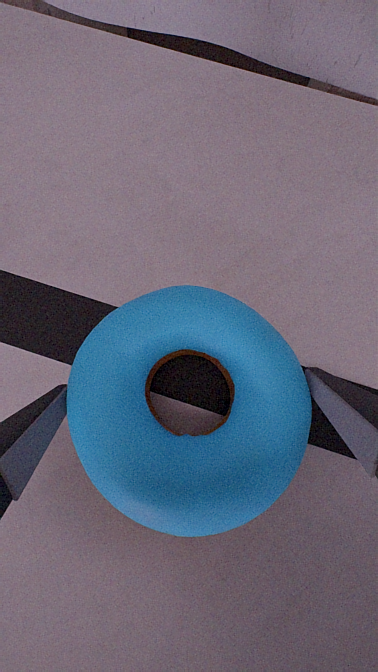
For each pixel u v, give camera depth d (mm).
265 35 190
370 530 105
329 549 102
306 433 87
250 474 77
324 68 194
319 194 163
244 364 92
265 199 159
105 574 95
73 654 88
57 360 119
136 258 139
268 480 77
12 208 145
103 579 95
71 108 173
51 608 91
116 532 100
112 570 96
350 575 100
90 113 173
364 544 104
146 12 198
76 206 148
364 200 163
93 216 146
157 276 137
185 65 196
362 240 153
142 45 201
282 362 90
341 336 132
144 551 98
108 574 95
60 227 143
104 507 102
